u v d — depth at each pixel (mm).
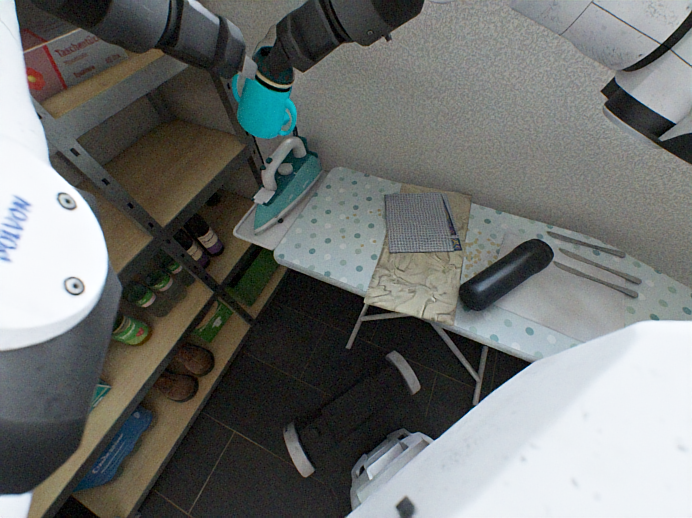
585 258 651
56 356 97
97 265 117
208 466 1173
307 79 724
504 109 592
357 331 1450
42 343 94
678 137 244
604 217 693
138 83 598
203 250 1163
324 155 917
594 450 64
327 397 1302
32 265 93
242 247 1166
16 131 131
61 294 99
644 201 624
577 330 566
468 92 595
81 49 550
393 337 1444
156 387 1166
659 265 736
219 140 976
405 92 648
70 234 110
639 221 665
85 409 101
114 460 1032
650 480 56
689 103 241
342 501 973
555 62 499
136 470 1100
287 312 1534
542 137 605
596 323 573
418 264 659
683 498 52
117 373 908
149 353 940
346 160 895
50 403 91
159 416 1199
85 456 789
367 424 1095
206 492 1127
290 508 1094
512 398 127
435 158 755
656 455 59
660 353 77
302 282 1631
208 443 1217
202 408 1291
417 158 779
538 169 665
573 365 106
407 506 94
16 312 85
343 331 1468
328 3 297
